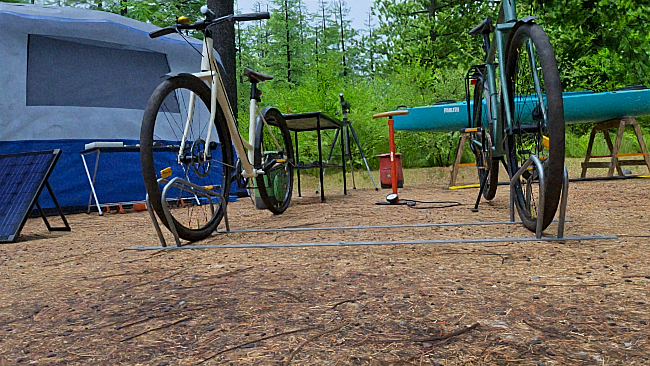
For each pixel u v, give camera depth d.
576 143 8.047
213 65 1.990
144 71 4.740
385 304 0.768
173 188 4.722
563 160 1.160
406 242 1.374
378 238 1.512
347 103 5.264
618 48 9.645
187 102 5.031
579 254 1.061
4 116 3.780
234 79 9.379
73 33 4.292
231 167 2.074
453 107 4.542
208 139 1.777
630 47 10.123
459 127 4.625
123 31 4.644
